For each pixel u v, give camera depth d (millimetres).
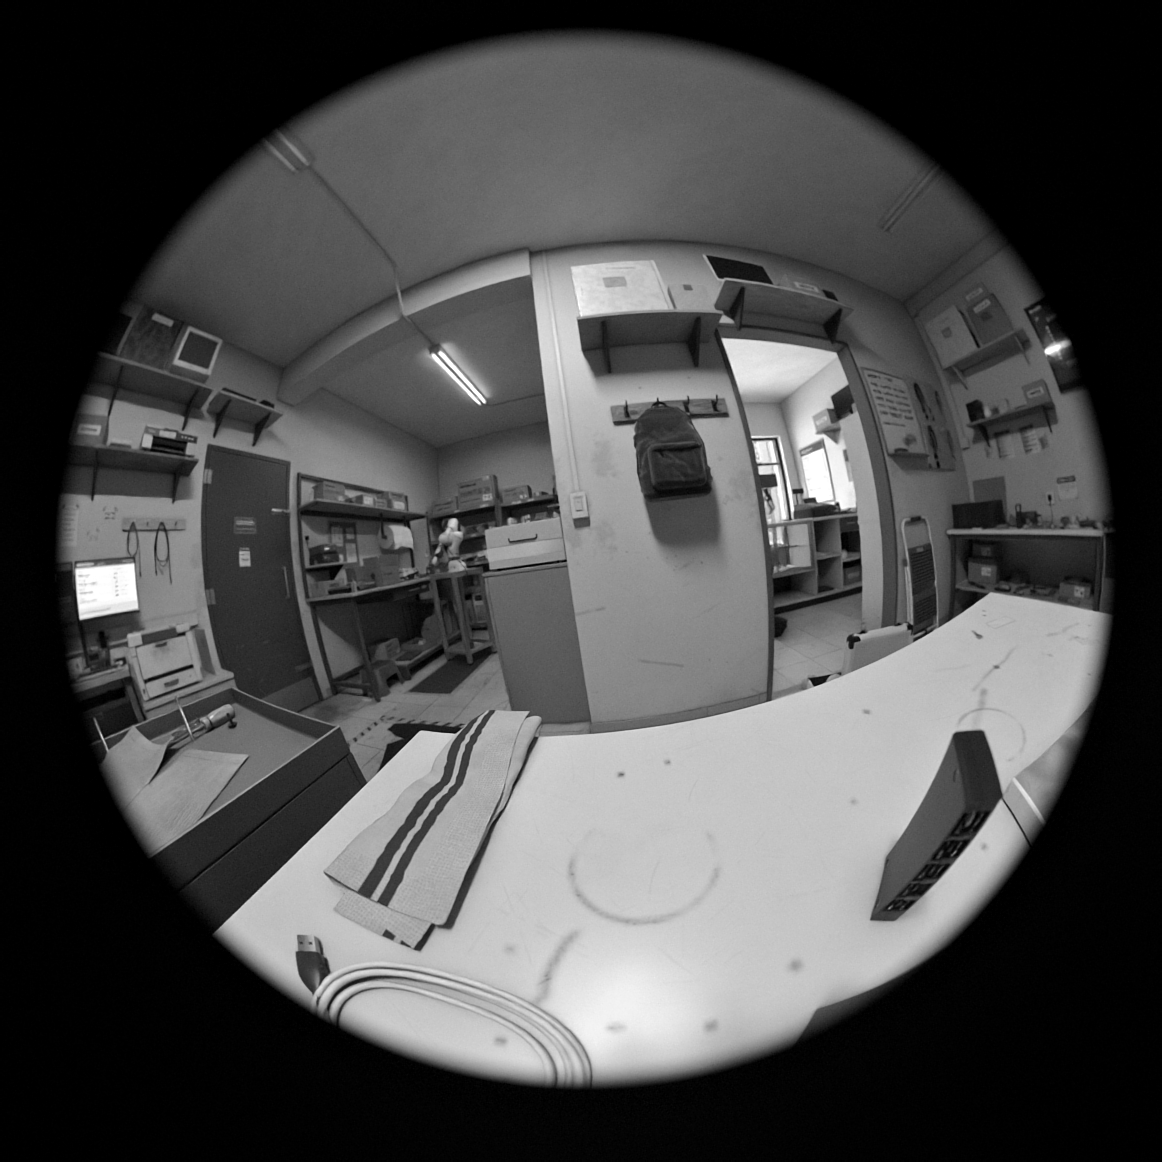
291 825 106
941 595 1199
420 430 3673
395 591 2357
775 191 599
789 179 460
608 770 189
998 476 729
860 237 641
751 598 1325
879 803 76
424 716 1670
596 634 1384
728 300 1153
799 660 1674
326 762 184
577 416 1341
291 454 1703
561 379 1324
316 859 69
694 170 611
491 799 155
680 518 1332
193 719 141
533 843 123
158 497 467
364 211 549
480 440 4405
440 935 51
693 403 1280
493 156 495
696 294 1034
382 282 1154
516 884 92
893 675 181
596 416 1335
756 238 1061
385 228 741
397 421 3217
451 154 408
